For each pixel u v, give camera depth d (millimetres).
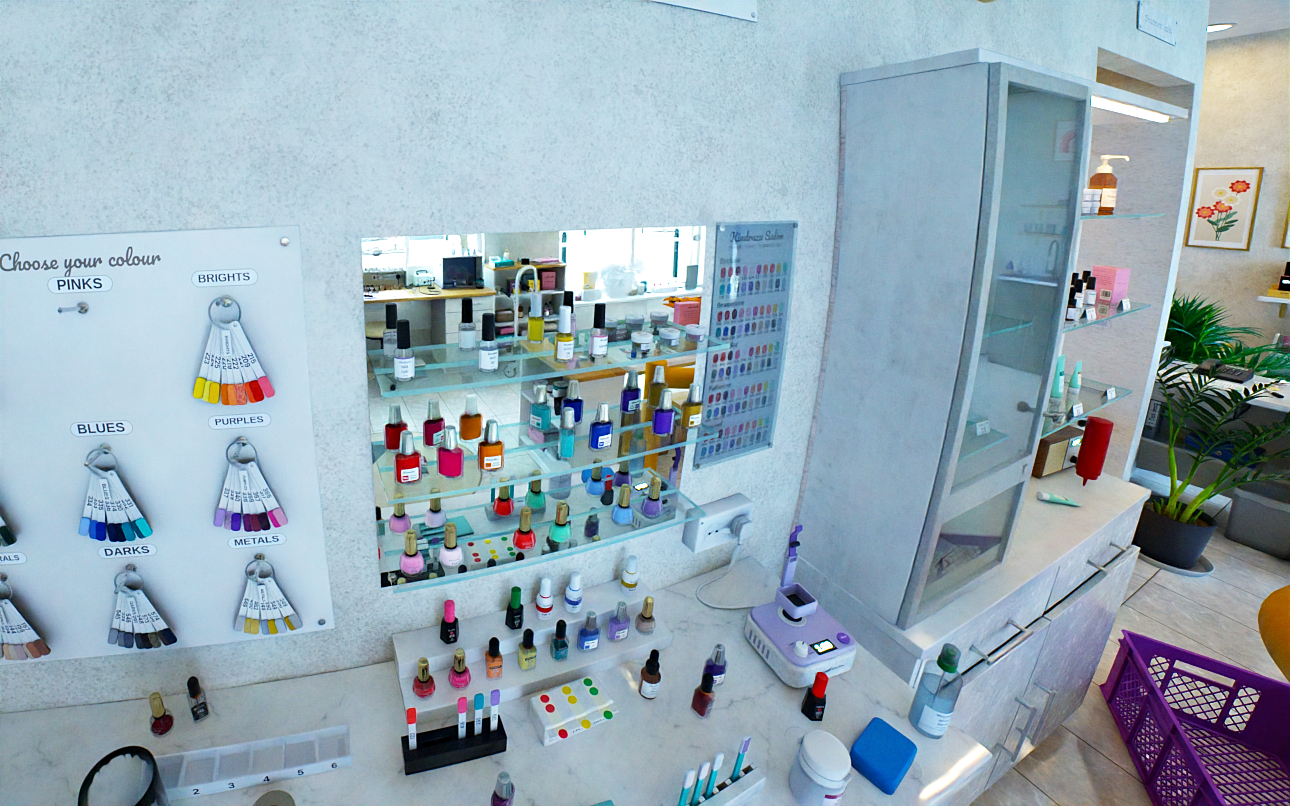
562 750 604
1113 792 904
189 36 587
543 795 545
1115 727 1042
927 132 719
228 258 616
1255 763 882
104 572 617
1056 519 945
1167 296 1579
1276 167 2389
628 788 545
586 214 753
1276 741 886
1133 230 1664
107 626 626
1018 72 620
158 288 598
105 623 624
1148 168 1607
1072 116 726
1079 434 1102
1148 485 2023
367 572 738
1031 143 793
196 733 621
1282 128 2352
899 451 773
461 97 684
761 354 885
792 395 932
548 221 739
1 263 544
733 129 809
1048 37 1083
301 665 731
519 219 727
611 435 742
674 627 806
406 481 665
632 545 870
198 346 619
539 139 720
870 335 836
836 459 899
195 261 606
